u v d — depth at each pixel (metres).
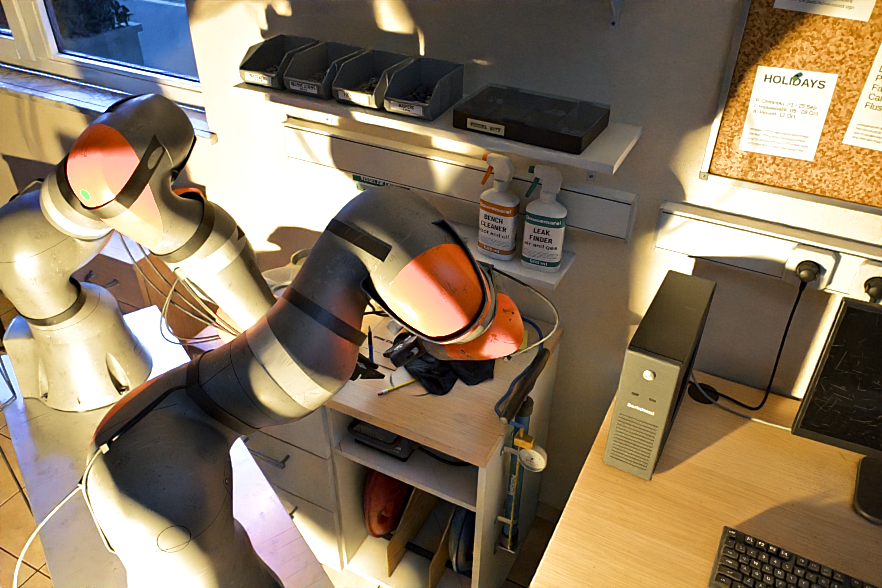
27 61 2.392
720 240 1.428
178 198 1.109
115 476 0.809
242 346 0.850
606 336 1.731
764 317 1.513
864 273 1.313
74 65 2.294
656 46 1.331
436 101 1.417
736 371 1.614
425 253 0.822
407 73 1.491
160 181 1.067
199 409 0.884
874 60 1.174
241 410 0.863
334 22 1.626
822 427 1.295
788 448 1.447
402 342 1.443
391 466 1.638
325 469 1.710
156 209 1.067
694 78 1.329
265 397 0.834
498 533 1.749
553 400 1.923
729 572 1.188
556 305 1.752
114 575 1.174
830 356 1.229
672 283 1.402
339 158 1.777
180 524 0.814
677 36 1.305
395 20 1.552
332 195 1.908
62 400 1.474
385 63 1.576
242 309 1.203
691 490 1.355
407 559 1.971
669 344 1.244
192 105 2.139
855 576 1.208
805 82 1.237
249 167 1.999
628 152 1.352
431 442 1.461
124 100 1.099
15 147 2.486
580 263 1.657
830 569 1.188
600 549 1.245
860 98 1.211
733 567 1.195
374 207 0.861
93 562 1.193
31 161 2.485
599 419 1.882
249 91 1.568
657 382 1.235
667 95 1.368
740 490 1.356
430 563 1.806
